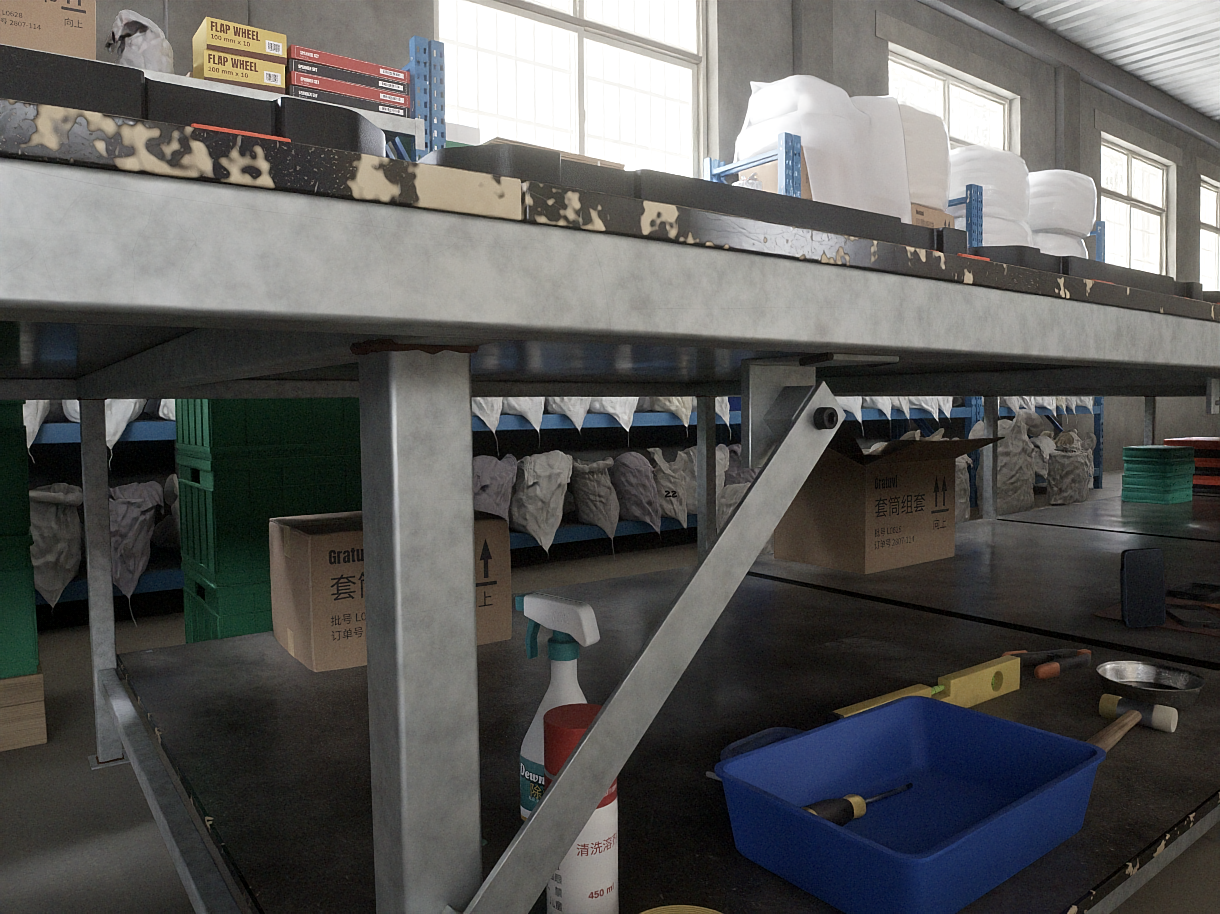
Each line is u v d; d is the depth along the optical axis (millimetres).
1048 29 7046
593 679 1476
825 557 2465
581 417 3559
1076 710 1283
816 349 436
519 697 1387
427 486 380
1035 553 2638
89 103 304
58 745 1693
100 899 1149
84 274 231
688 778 1075
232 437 1890
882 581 2259
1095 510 3661
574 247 325
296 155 263
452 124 3590
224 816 978
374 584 393
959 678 1290
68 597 2553
